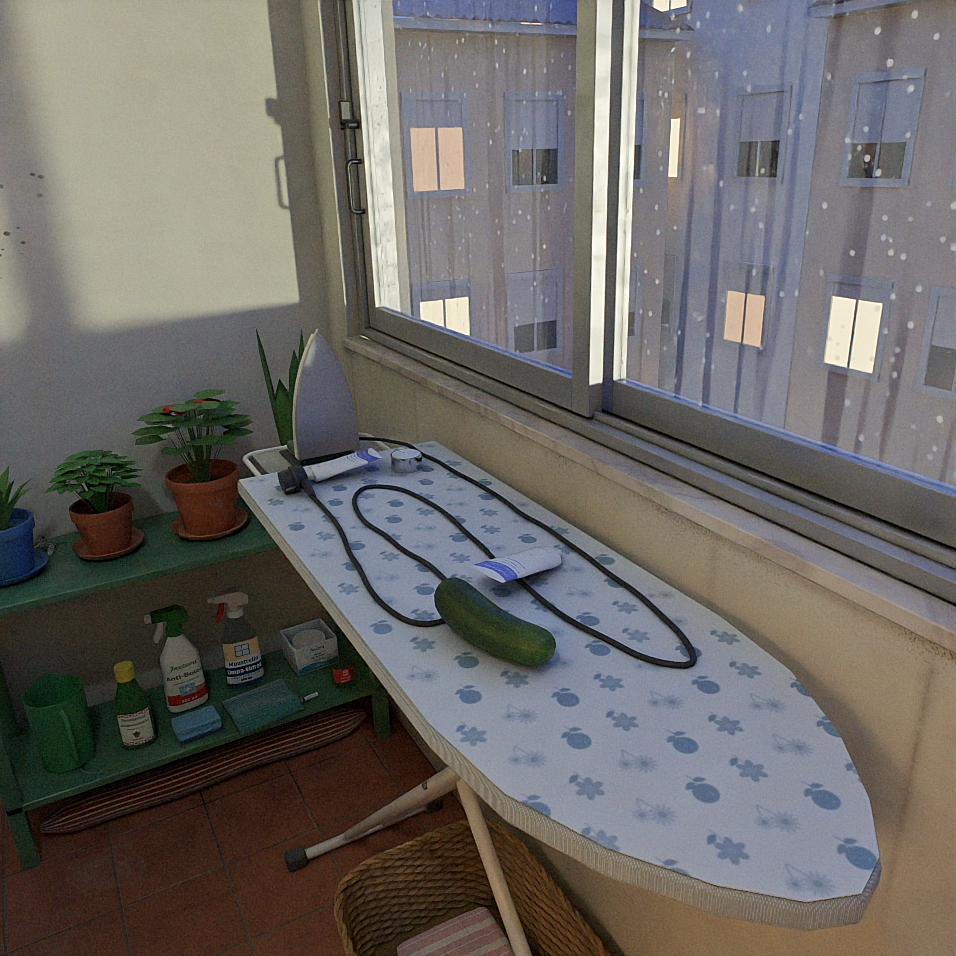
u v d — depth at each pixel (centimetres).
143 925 156.4
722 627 85.8
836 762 66.6
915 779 75.2
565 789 64.7
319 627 214.6
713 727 71.1
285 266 187.4
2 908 161.0
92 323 171.8
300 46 174.7
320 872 166.7
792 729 70.5
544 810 62.7
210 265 179.5
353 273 183.2
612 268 112.2
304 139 180.9
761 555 85.1
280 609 213.7
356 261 181.0
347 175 170.3
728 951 105.9
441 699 75.9
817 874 56.5
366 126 167.5
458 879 164.3
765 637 88.5
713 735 70.1
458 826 152.6
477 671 79.9
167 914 158.5
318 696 195.1
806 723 71.2
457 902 157.1
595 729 71.3
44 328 167.8
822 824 60.6
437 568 100.1
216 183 175.0
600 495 110.6
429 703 75.4
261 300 187.1
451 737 70.9
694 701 74.5
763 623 88.3
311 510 117.8
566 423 119.9
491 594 93.7
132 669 174.5
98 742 182.0
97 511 166.5
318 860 169.6
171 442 187.1
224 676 203.9
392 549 105.3
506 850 165.2
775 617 86.6
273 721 185.9
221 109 171.1
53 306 167.3
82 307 170.0
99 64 158.5
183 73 165.8
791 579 83.6
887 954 82.3
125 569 163.4
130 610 194.5
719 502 93.6
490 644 80.3
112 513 163.8
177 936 153.9
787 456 91.8
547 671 79.5
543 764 67.5
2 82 152.1
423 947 139.1
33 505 177.1
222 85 169.8
